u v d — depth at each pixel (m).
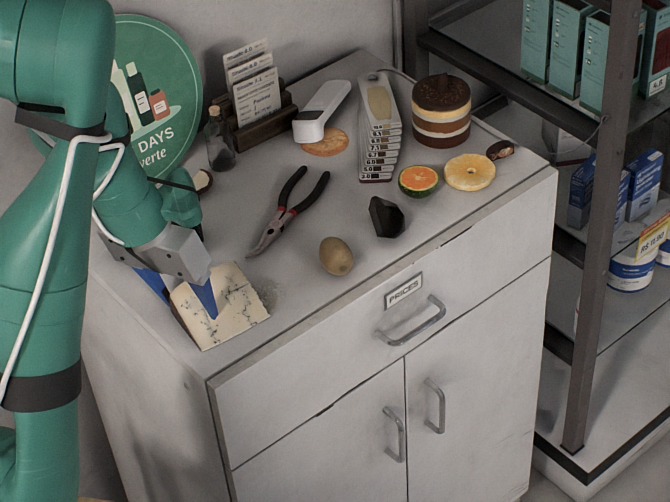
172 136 1.679
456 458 1.921
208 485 1.632
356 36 1.919
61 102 0.920
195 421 1.526
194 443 1.582
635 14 1.543
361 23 1.911
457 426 1.864
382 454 1.752
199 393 1.453
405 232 1.583
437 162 1.687
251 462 1.535
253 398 1.464
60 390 1.012
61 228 0.951
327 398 1.574
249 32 1.762
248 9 1.736
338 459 1.675
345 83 1.800
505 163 1.678
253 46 1.691
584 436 2.220
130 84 1.612
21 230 0.950
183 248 1.339
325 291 1.510
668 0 1.681
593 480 2.190
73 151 0.916
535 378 1.961
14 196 1.629
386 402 1.680
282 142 1.741
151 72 1.626
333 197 1.644
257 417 1.491
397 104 1.795
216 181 1.684
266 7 1.758
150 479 1.895
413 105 1.690
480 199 1.624
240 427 1.478
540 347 1.913
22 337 0.967
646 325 2.418
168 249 1.342
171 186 1.358
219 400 1.420
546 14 1.722
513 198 1.625
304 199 1.630
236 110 1.695
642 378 2.315
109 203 1.291
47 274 0.961
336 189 1.656
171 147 1.683
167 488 1.833
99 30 0.900
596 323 1.956
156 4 1.620
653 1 1.681
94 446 2.016
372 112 1.748
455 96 1.674
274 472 1.583
